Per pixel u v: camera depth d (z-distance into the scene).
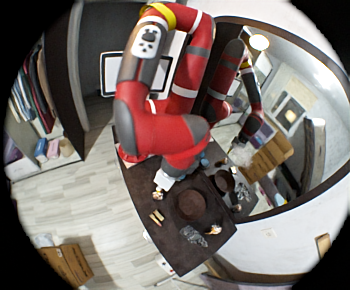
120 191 1.141
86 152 1.255
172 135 0.191
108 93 0.309
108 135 1.582
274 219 0.322
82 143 1.229
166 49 0.688
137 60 0.143
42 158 0.676
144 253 0.755
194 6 0.310
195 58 0.284
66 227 0.532
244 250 0.480
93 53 1.359
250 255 0.429
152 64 0.165
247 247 0.459
